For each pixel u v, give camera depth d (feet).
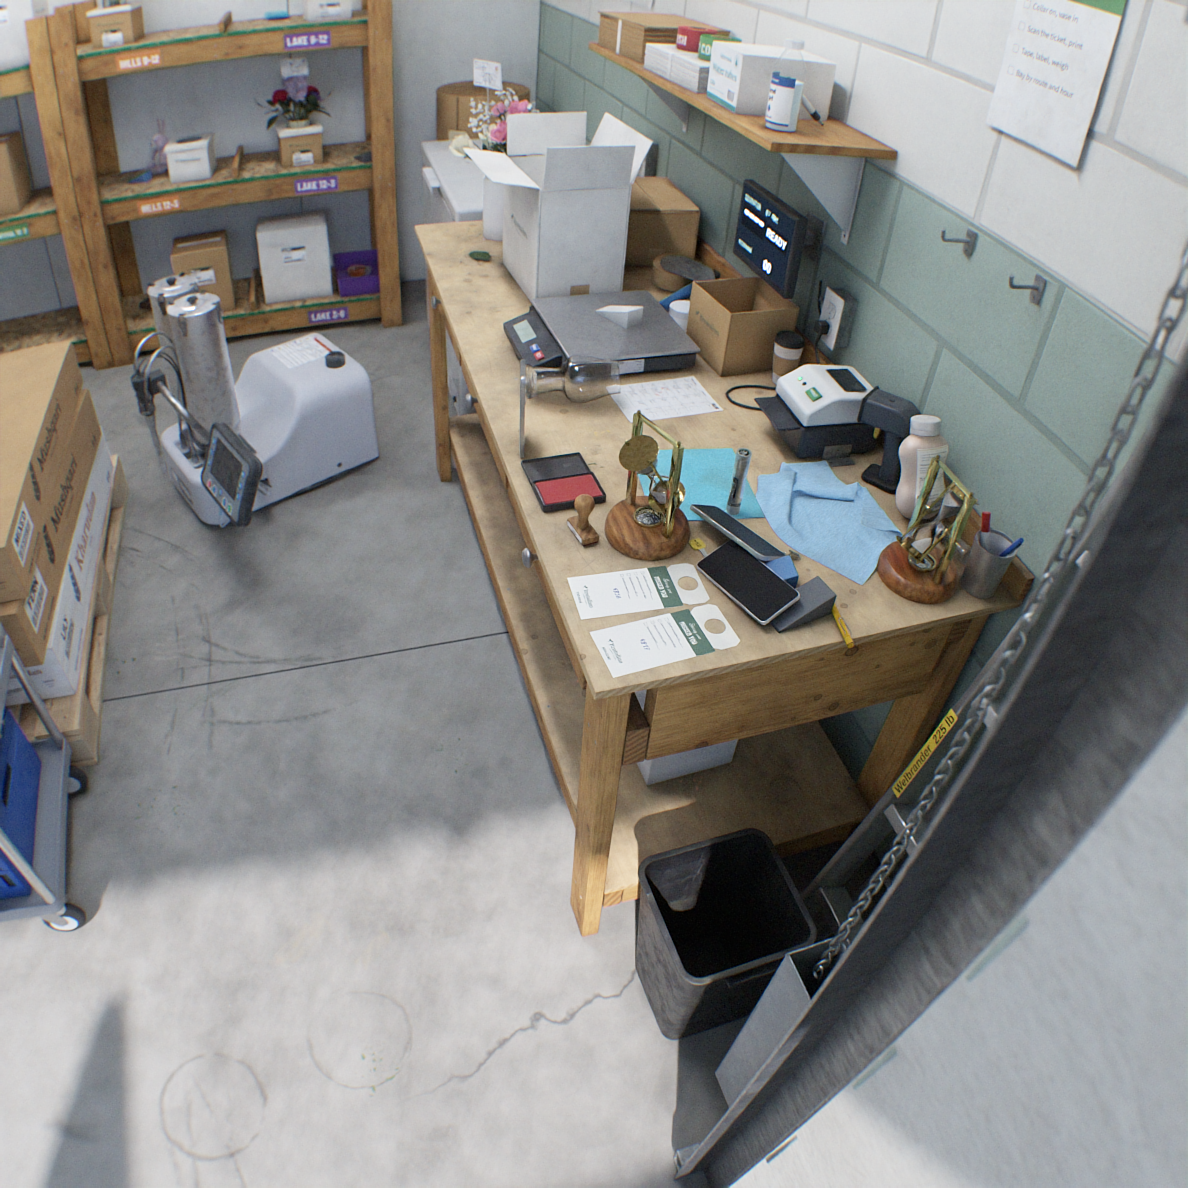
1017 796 1.744
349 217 12.364
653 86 7.089
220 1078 4.761
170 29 9.400
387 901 5.877
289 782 6.518
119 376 10.837
